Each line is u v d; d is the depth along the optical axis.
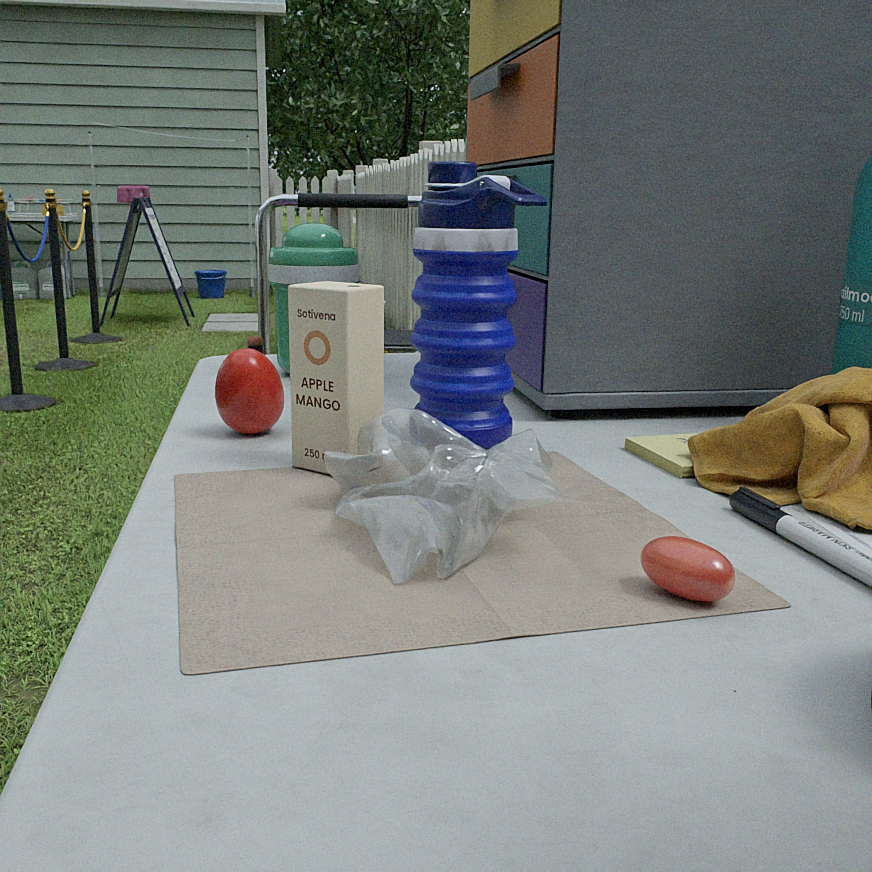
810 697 0.330
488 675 0.343
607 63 0.669
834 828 0.261
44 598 2.075
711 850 0.252
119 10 7.752
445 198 0.617
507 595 0.409
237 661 0.349
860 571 0.427
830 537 0.455
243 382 0.650
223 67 7.979
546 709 0.320
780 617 0.394
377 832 0.257
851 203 0.725
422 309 0.649
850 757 0.295
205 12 7.854
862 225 0.649
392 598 0.406
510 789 0.277
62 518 2.594
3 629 1.922
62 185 8.039
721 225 0.714
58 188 8.039
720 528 0.501
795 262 0.731
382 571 0.435
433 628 0.378
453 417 0.644
